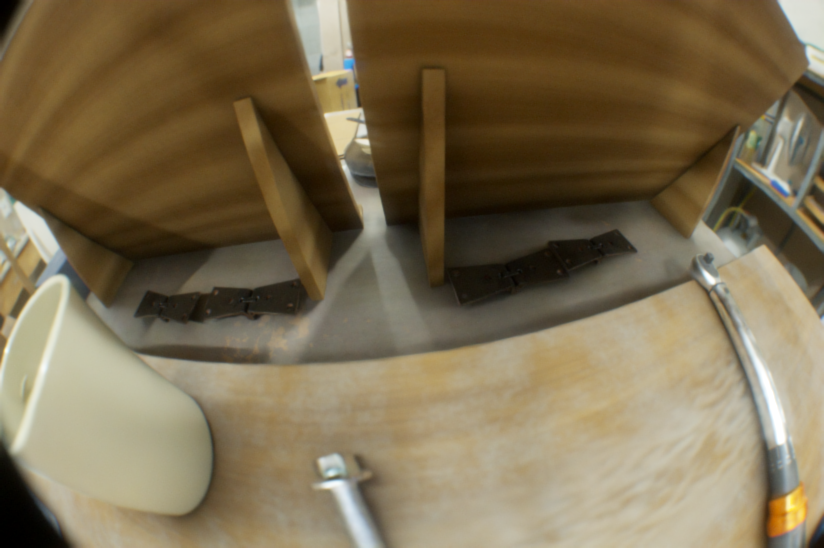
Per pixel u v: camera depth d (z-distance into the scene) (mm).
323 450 90
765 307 123
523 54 124
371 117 154
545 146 206
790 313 109
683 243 277
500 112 166
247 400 101
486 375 120
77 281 161
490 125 177
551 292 231
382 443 95
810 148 463
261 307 198
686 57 112
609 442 88
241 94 111
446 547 60
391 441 96
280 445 88
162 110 95
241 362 172
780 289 132
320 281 222
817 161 327
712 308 134
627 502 63
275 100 123
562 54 123
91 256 158
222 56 86
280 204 159
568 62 129
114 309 180
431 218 189
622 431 90
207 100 105
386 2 89
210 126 122
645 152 225
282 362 177
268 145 139
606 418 97
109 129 80
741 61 98
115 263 203
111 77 56
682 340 121
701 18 80
